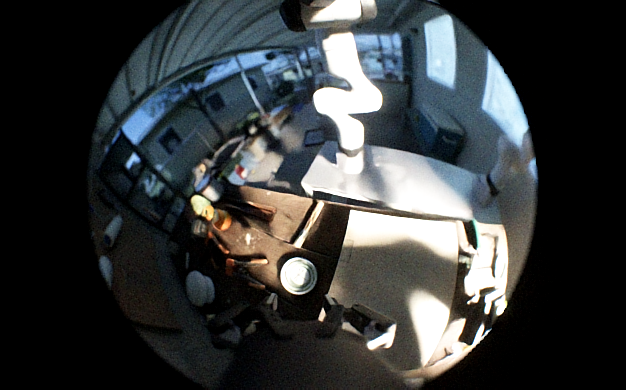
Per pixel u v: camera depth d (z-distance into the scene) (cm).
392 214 31.1
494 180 15.6
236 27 52.6
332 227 34.0
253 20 51.0
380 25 95.3
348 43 17.6
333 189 57.6
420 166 51.2
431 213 37.8
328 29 13.8
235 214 46.1
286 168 192.5
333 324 5.5
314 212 35.9
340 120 41.1
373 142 179.9
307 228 34.0
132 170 35.3
